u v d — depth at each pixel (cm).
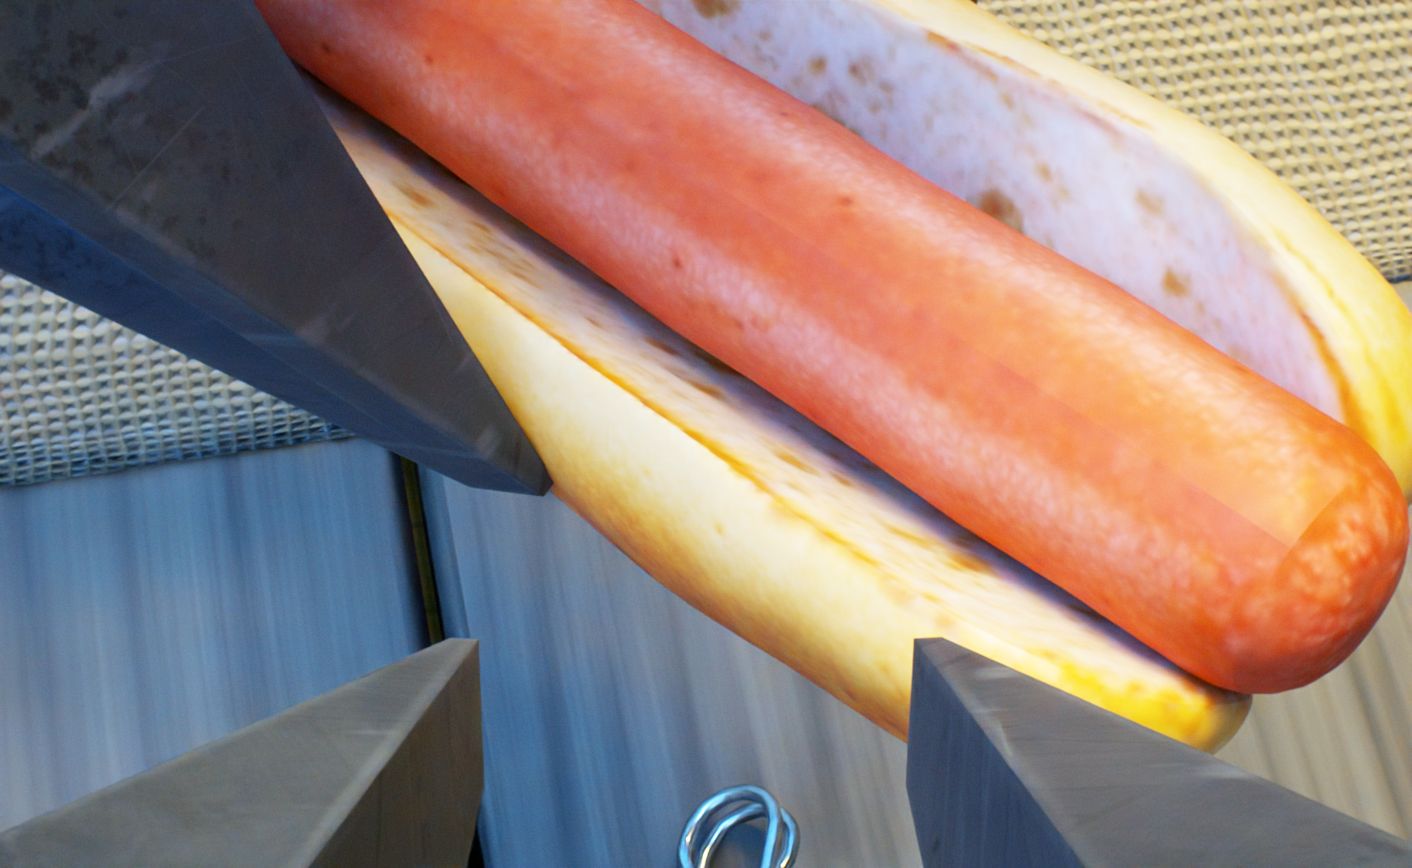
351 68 20.2
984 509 17.2
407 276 17.6
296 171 16.5
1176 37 38.6
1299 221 17.4
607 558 34.4
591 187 18.9
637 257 18.8
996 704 12.9
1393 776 33.1
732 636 33.9
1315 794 33.0
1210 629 16.1
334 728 12.5
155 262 16.3
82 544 34.3
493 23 19.4
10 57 14.6
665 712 33.3
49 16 14.7
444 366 18.1
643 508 18.4
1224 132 37.8
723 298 18.3
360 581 34.1
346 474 34.9
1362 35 38.8
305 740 12.2
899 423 17.5
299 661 33.5
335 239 17.0
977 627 16.4
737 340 18.4
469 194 21.0
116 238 16.0
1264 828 10.8
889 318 17.4
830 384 17.9
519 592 34.1
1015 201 19.1
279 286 16.7
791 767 33.0
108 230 15.9
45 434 34.8
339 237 17.0
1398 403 17.0
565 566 34.3
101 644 33.5
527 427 19.1
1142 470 16.3
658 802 32.7
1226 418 16.2
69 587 33.9
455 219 20.2
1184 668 16.7
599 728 33.2
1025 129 18.8
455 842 13.9
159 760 32.8
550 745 33.0
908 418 17.4
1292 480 15.9
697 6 20.8
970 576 17.4
